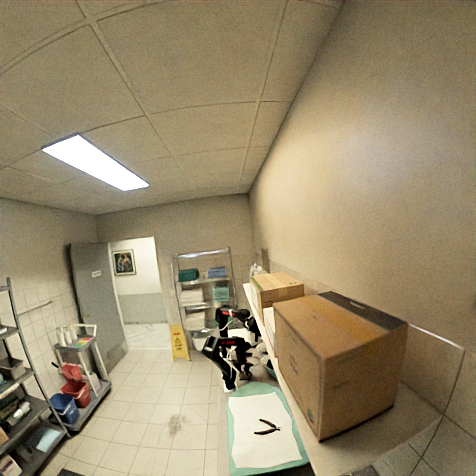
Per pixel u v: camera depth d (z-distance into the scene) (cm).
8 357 92.6
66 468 64.6
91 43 39.1
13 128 57.3
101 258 290.5
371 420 30.8
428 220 34.1
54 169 116.3
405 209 41.0
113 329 283.3
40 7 17.4
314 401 32.8
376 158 48.4
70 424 110.3
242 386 102.1
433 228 32.9
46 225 191.8
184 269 325.1
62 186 152.6
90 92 61.7
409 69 27.5
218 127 119.0
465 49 13.1
